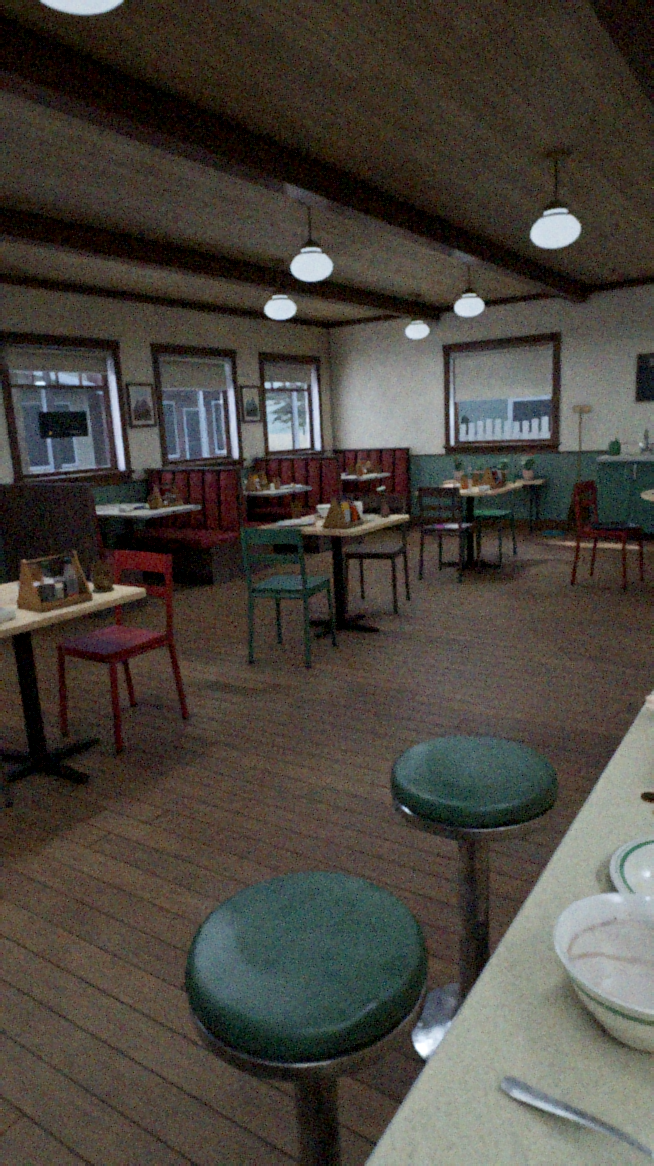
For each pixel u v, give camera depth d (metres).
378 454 10.013
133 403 7.413
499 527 7.162
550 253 6.452
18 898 2.321
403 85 3.067
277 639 5.000
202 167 3.902
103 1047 1.739
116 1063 1.692
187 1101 1.587
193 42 2.642
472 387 9.290
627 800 0.929
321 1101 1.103
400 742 3.302
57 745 3.461
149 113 2.962
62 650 3.428
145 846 2.576
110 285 6.848
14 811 2.866
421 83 3.058
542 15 2.583
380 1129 1.502
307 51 2.748
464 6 2.501
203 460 8.476
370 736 3.381
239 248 5.696
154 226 4.969
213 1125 1.529
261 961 1.024
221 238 5.371
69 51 2.642
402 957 1.027
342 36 2.654
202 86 2.984
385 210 4.531
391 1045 0.961
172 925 2.156
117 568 3.727
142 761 3.246
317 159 3.872
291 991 0.969
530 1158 0.489
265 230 5.215
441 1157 0.492
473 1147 0.498
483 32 2.677
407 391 9.712
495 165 4.107
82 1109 1.581
